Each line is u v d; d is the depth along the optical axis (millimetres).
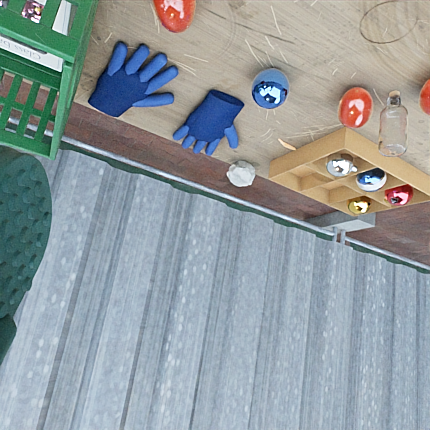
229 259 930
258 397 903
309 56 541
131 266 795
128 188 834
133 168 2648
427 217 3291
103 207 802
